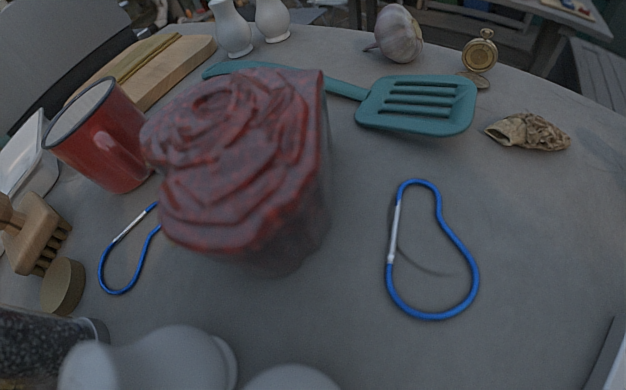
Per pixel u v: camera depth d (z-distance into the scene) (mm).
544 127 129
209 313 127
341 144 176
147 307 134
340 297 121
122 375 52
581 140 138
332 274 128
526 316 95
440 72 204
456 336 100
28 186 206
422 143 163
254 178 88
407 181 145
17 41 295
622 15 1007
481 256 116
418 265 121
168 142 103
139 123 176
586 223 109
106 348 55
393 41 190
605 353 69
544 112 159
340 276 126
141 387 56
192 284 138
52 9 325
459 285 112
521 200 127
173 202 89
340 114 194
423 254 124
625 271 87
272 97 110
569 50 930
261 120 101
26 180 201
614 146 128
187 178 93
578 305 89
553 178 129
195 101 111
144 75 294
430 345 100
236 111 98
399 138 169
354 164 164
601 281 90
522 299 100
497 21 1836
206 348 88
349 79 219
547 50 813
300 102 105
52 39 359
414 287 116
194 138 97
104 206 193
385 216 140
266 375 77
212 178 91
